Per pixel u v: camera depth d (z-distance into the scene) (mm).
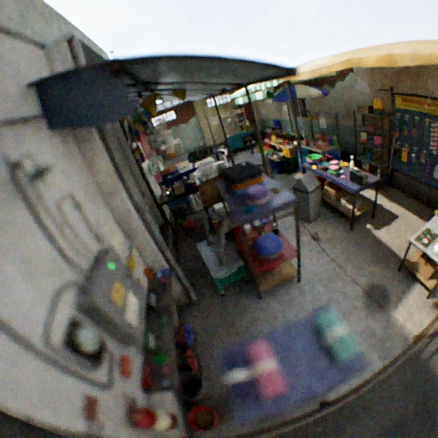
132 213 1765
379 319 1484
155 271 2157
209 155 9565
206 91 2865
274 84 3204
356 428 725
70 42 899
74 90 879
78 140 1320
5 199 544
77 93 896
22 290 521
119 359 945
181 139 9008
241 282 2608
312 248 2711
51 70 933
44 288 658
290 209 3711
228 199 2013
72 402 444
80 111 960
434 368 728
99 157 1444
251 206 1707
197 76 1341
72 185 1164
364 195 3322
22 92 645
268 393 525
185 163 7155
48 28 763
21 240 604
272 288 2371
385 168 3237
